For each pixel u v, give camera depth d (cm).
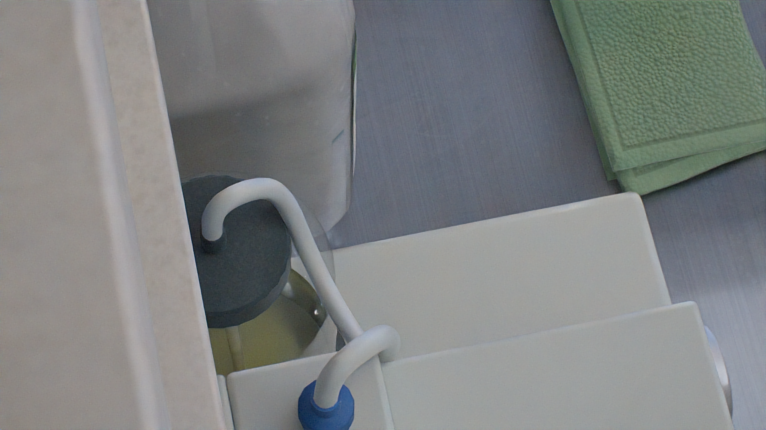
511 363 62.7
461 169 95.5
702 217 94.6
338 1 86.1
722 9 97.5
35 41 17.2
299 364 61.5
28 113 16.9
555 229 91.5
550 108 96.9
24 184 16.6
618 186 95.2
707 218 94.5
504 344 62.9
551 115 96.7
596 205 92.0
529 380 62.4
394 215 94.5
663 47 96.6
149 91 52.1
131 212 18.0
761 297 92.9
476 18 98.9
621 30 97.0
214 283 68.5
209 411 48.6
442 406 62.1
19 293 16.2
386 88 97.3
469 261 90.8
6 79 17.0
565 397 62.2
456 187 95.1
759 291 93.0
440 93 97.2
